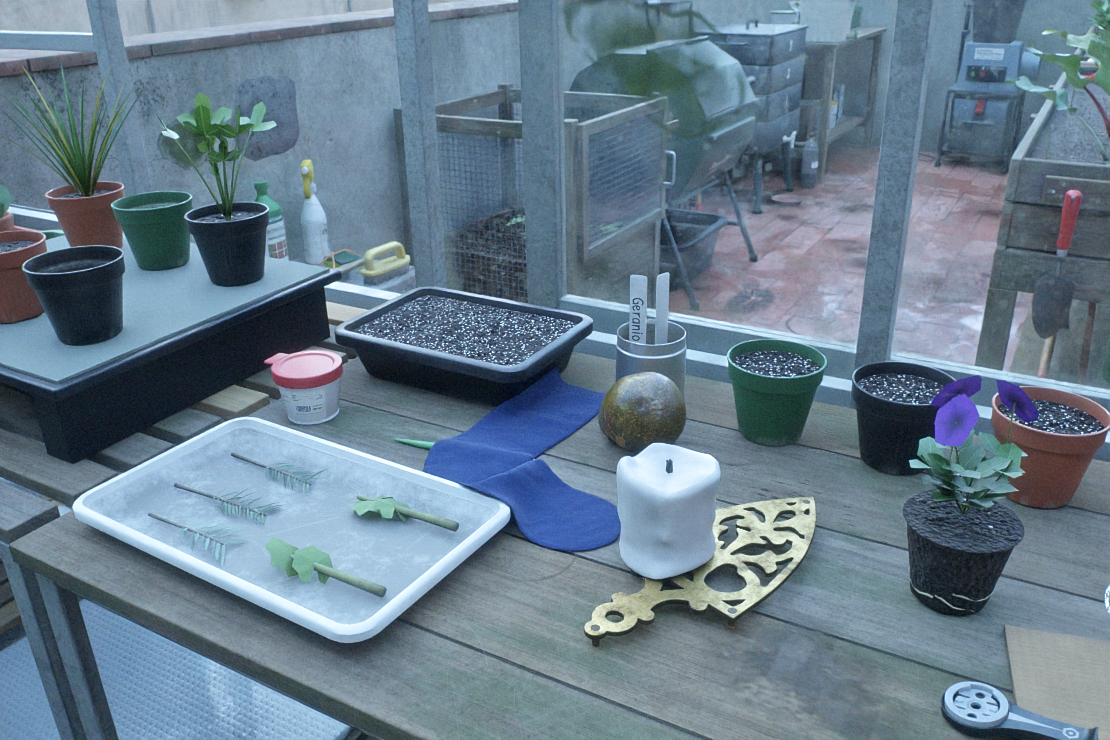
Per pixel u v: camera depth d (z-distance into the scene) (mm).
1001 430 756
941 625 638
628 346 913
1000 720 542
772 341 903
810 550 721
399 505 769
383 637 639
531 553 724
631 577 694
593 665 610
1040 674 586
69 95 1922
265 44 2343
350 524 762
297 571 679
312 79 2502
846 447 866
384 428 917
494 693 589
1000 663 603
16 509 793
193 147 2211
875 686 587
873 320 933
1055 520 750
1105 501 773
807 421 914
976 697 564
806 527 723
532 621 651
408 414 944
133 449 887
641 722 564
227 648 632
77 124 1950
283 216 2510
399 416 940
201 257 1041
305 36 2450
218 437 866
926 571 640
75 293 861
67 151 1112
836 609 656
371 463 811
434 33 2906
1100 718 551
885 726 556
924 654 612
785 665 605
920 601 662
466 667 610
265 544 738
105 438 886
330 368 913
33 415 957
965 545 614
